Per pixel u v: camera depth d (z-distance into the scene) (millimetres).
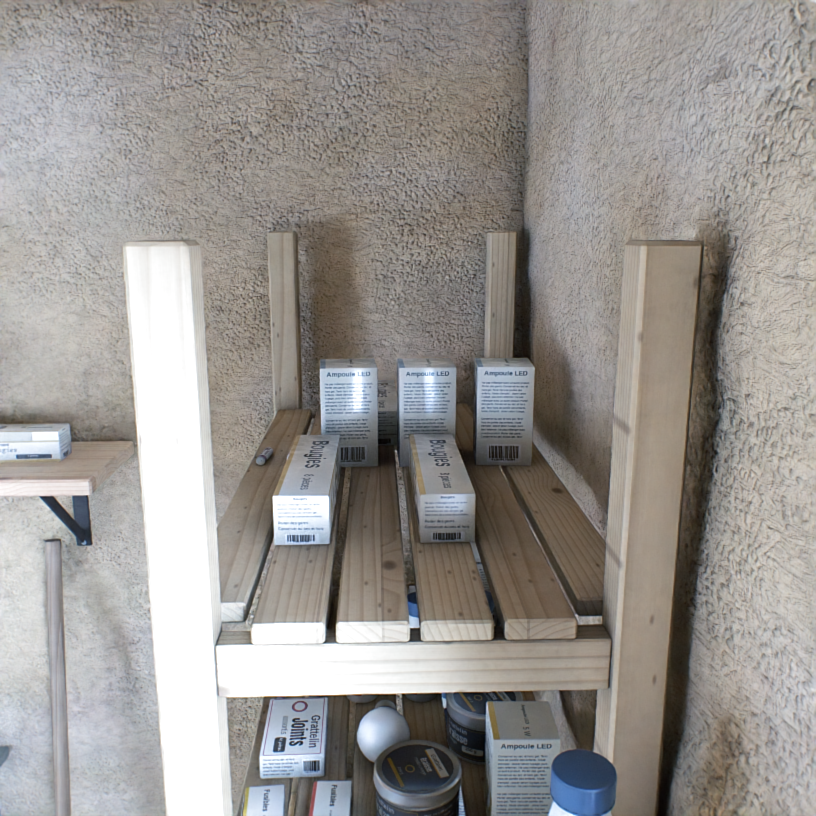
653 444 533
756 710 510
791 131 446
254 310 1252
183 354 508
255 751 931
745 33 493
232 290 1249
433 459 796
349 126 1189
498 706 820
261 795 827
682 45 600
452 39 1175
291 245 1159
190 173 1208
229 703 1402
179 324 504
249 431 1290
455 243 1232
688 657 584
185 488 528
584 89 856
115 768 1422
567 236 970
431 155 1203
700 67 560
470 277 1257
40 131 1174
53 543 1286
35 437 1143
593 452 872
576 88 899
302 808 840
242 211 1223
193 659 556
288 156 1198
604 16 768
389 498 819
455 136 1197
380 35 1166
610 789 469
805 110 433
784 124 452
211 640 556
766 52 466
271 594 607
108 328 1250
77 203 1204
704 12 562
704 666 564
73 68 1164
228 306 1257
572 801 469
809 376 424
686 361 521
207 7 1149
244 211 1224
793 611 450
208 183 1210
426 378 902
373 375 901
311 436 881
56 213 1208
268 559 1346
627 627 563
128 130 1184
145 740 1408
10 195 1207
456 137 1197
